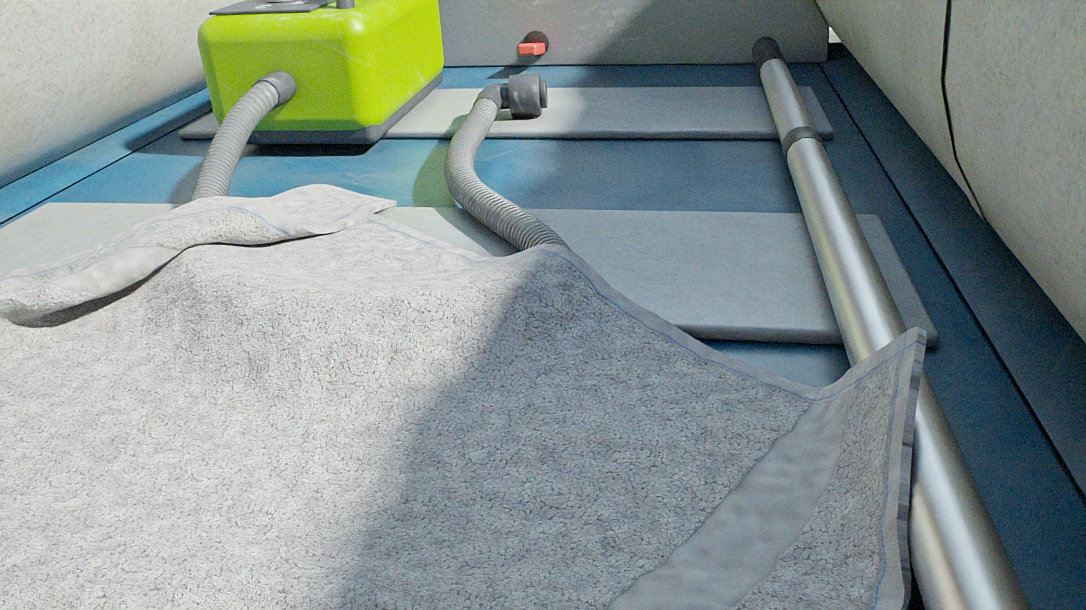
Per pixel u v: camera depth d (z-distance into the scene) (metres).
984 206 0.444
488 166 0.734
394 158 0.768
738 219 0.576
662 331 0.445
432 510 0.338
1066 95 0.283
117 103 0.808
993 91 0.358
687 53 1.048
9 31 0.626
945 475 0.290
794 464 0.352
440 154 0.772
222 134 0.647
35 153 0.724
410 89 0.843
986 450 0.361
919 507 0.283
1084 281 0.296
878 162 0.699
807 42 1.019
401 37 0.809
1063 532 0.315
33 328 0.479
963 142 0.425
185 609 0.284
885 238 0.537
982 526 0.269
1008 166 0.356
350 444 0.380
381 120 0.772
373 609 0.280
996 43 0.351
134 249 0.492
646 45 1.051
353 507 0.342
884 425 0.319
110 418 0.407
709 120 0.794
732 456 0.359
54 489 0.360
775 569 0.300
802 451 0.360
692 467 0.354
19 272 0.535
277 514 0.339
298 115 0.760
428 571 0.300
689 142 0.769
